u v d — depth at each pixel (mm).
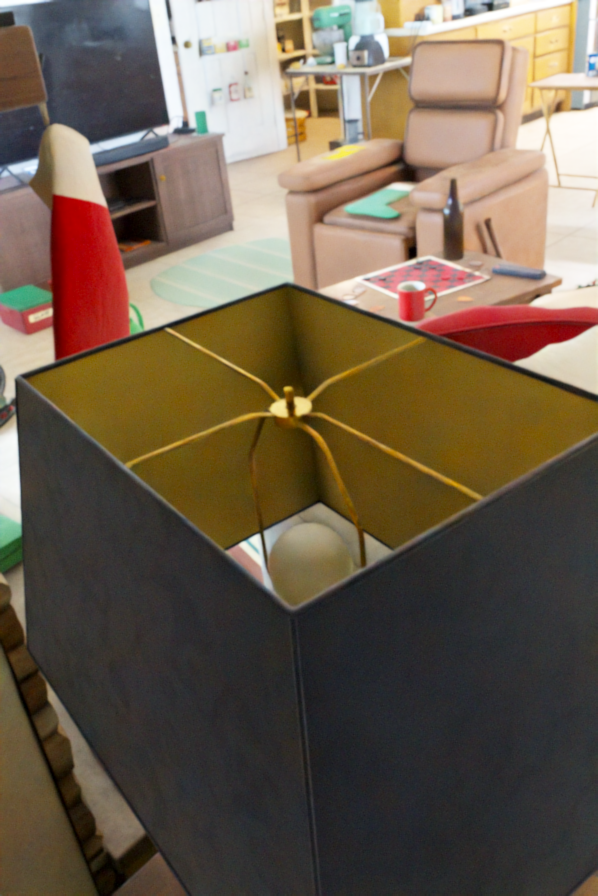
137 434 670
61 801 1272
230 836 444
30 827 1240
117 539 482
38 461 576
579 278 3822
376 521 794
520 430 537
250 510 817
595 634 462
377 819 388
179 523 406
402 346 556
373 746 377
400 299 2351
